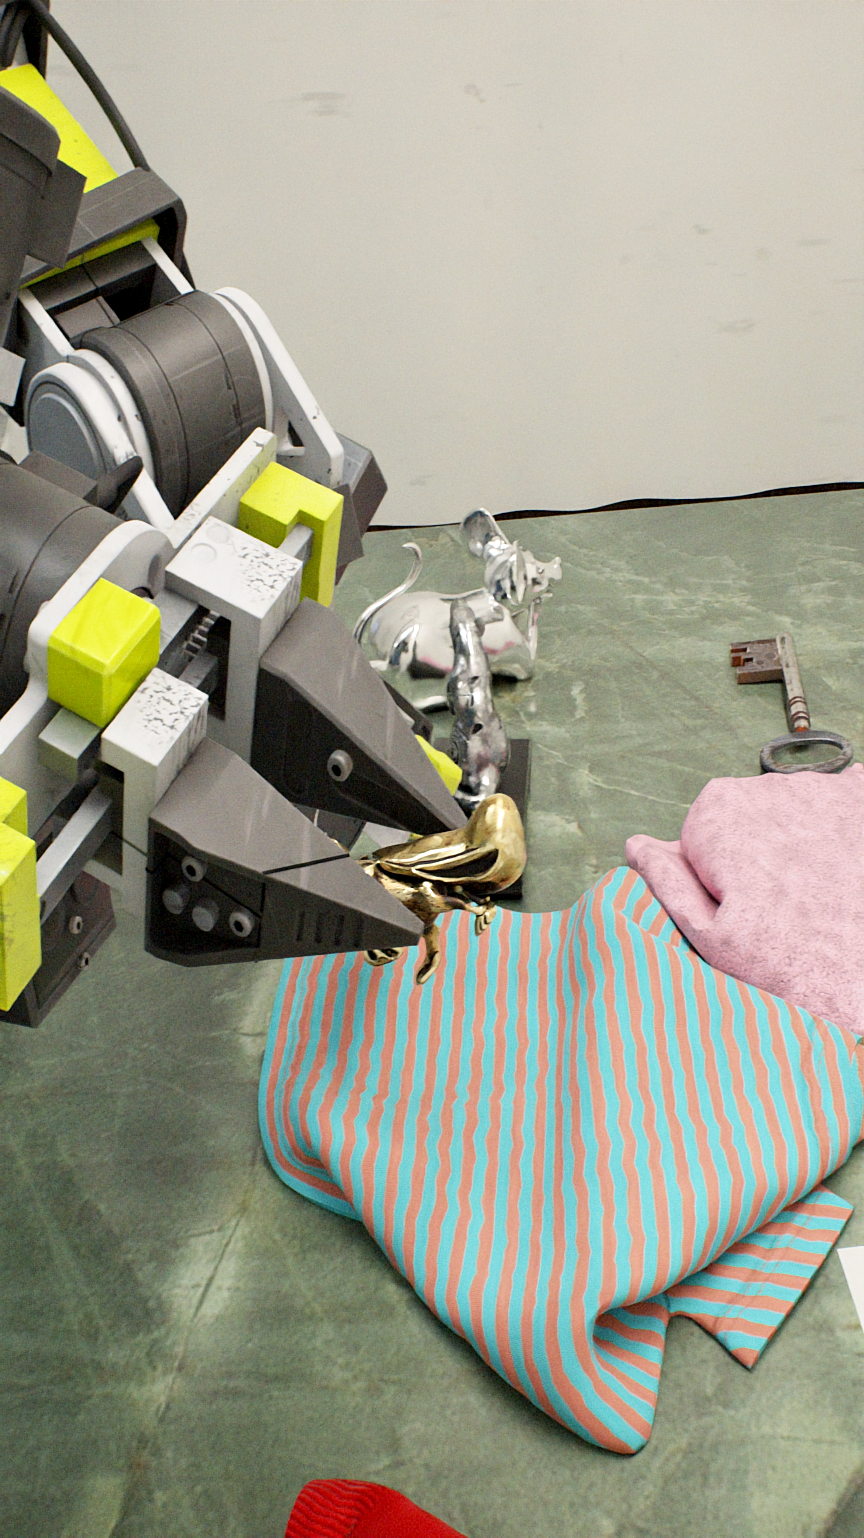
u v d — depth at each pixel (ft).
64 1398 1.808
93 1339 1.869
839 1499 1.655
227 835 1.016
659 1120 1.958
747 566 3.284
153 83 3.056
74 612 1.019
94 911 1.295
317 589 1.308
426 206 3.195
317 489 1.292
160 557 1.139
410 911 1.060
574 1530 1.646
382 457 3.460
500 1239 1.885
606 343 3.372
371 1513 1.613
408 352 3.339
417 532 3.500
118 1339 1.867
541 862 2.539
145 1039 2.269
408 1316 1.868
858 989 2.153
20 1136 2.134
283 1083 2.124
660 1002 2.079
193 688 1.046
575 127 3.145
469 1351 1.825
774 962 2.184
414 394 3.382
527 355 3.386
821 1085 2.008
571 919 2.345
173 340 1.513
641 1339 1.801
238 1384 1.808
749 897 2.216
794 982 2.172
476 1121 2.032
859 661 2.963
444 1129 2.013
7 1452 1.757
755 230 3.266
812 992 2.163
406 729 1.154
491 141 3.164
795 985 2.171
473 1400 1.774
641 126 3.176
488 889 1.089
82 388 1.447
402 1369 1.811
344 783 1.153
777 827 2.386
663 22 3.082
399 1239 1.885
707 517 3.474
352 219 3.214
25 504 1.088
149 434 1.471
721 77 3.121
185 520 1.187
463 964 2.310
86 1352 1.855
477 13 3.044
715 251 3.286
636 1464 1.701
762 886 2.238
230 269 3.236
